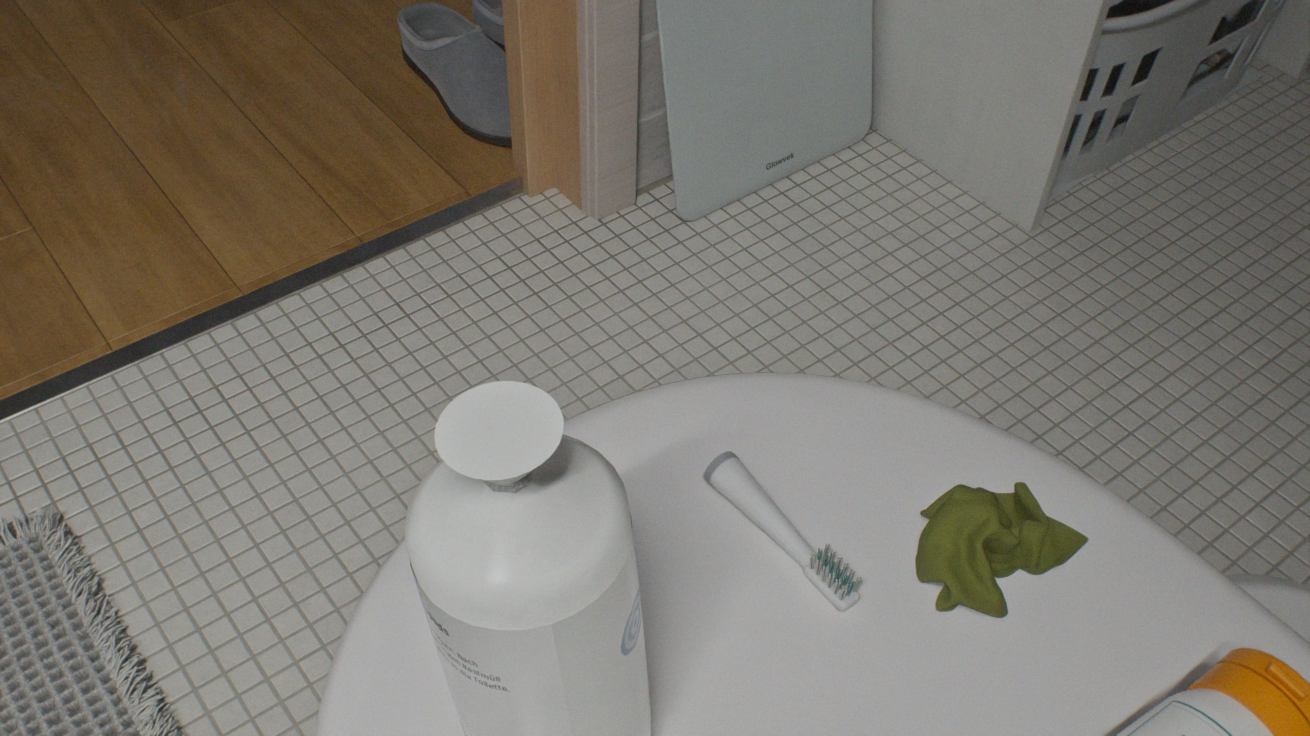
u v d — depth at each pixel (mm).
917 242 1368
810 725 437
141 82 1549
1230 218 1411
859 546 493
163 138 1469
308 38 1629
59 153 1444
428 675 452
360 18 1666
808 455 527
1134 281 1331
